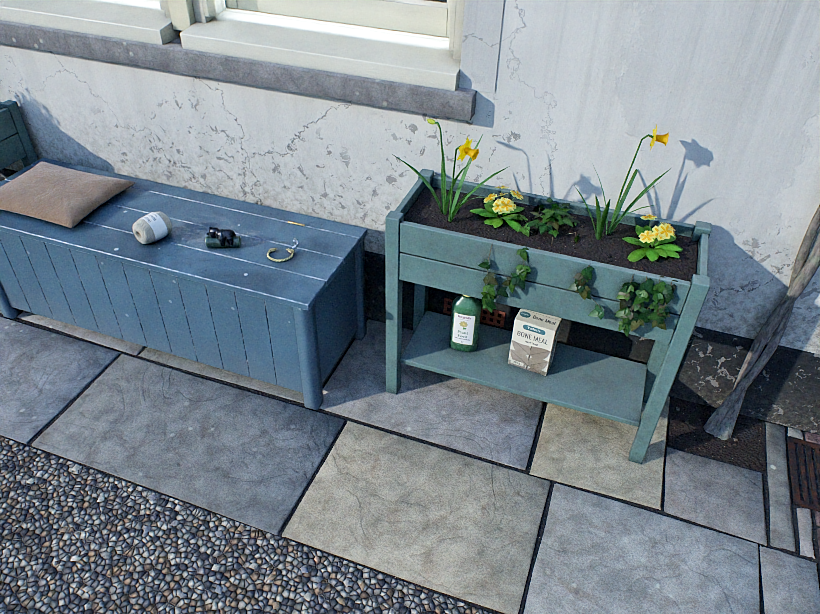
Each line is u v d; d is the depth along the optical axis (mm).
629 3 1557
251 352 2074
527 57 1711
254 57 1946
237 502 1851
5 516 1807
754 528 1820
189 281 1974
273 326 1963
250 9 2066
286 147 2143
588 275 1643
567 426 2089
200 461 1956
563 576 1701
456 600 1653
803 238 1711
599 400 1976
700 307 1597
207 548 1746
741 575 1712
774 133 1615
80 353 2300
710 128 1659
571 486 1922
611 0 1566
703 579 1701
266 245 2037
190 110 2189
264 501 1855
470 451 2006
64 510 1825
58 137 2477
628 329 1670
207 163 2300
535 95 1763
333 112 2006
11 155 2437
